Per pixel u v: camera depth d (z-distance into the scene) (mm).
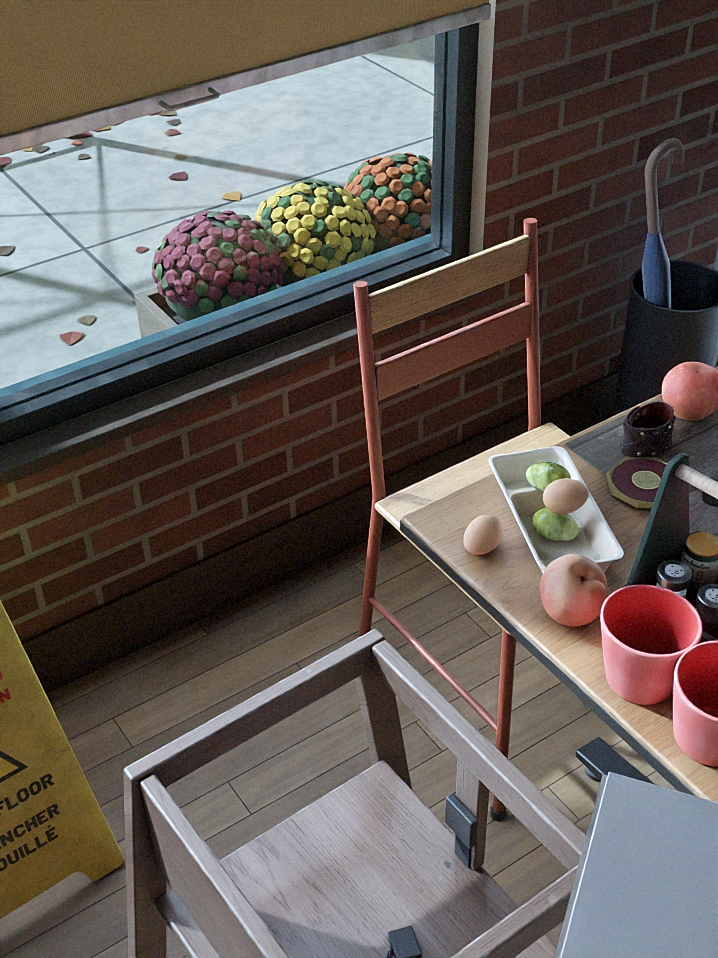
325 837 1541
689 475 1361
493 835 2118
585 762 2179
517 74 2241
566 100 2345
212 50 1799
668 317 2527
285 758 2251
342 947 1429
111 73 1729
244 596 2557
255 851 1528
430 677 2390
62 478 2135
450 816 1461
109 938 1989
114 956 1966
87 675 2413
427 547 1587
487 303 2520
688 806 716
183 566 2419
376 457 2056
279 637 2478
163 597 2422
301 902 1474
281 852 1526
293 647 2457
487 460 2165
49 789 1961
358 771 2225
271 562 2549
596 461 1695
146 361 2182
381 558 2647
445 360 2057
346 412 2452
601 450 1713
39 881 1997
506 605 1493
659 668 1313
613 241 2644
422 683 1435
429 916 1457
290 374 2312
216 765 2242
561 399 2823
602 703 1377
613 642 1322
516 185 2389
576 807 2158
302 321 2314
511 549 1568
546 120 2343
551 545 1569
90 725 2319
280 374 2255
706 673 1331
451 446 2696
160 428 2201
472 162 2347
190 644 2469
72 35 1670
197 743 1377
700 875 682
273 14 1825
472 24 2175
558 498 1532
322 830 1549
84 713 2341
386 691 1554
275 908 1469
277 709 1434
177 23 1746
